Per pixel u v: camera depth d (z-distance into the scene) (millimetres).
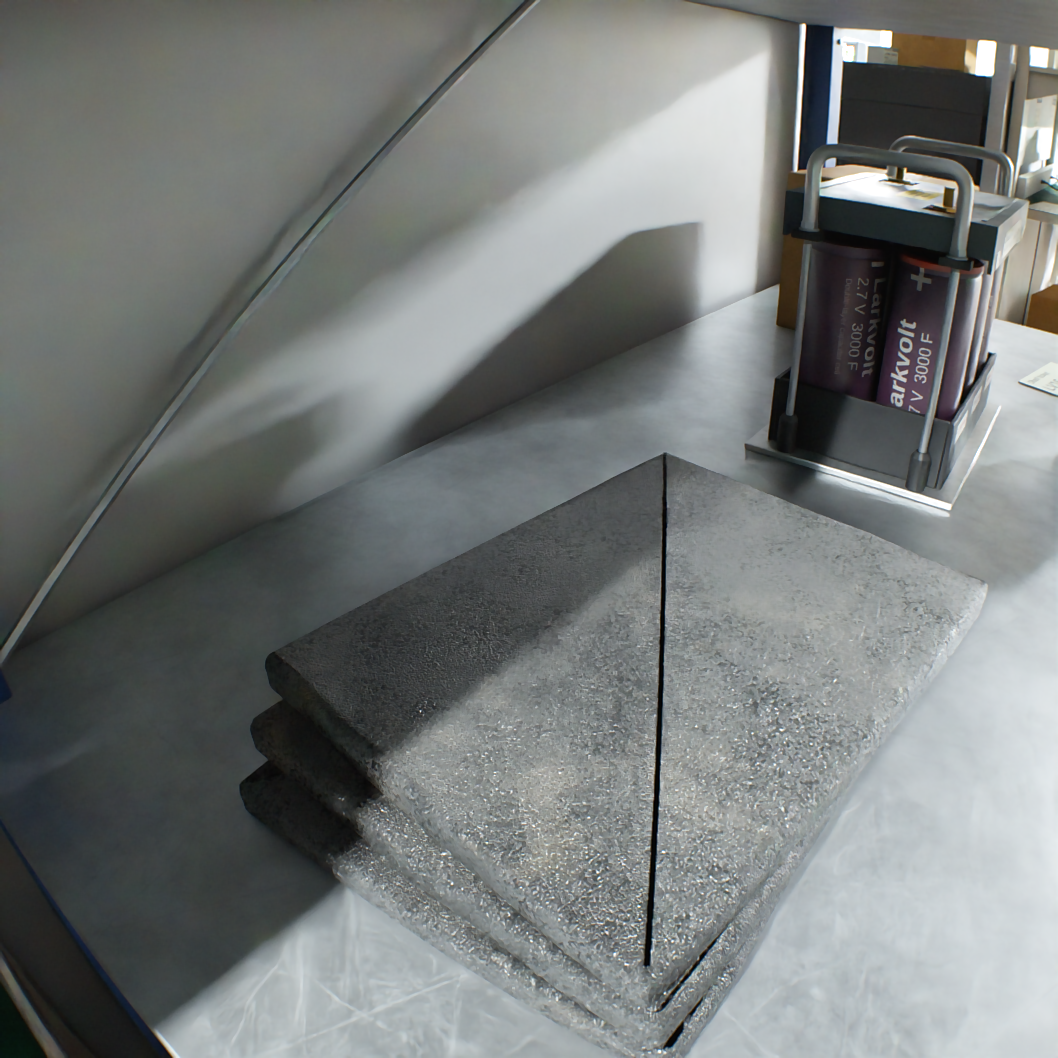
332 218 483
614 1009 216
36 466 406
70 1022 522
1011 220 492
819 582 354
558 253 694
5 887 454
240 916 280
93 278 398
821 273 534
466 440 631
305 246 475
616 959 207
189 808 325
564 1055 235
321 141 478
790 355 793
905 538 496
